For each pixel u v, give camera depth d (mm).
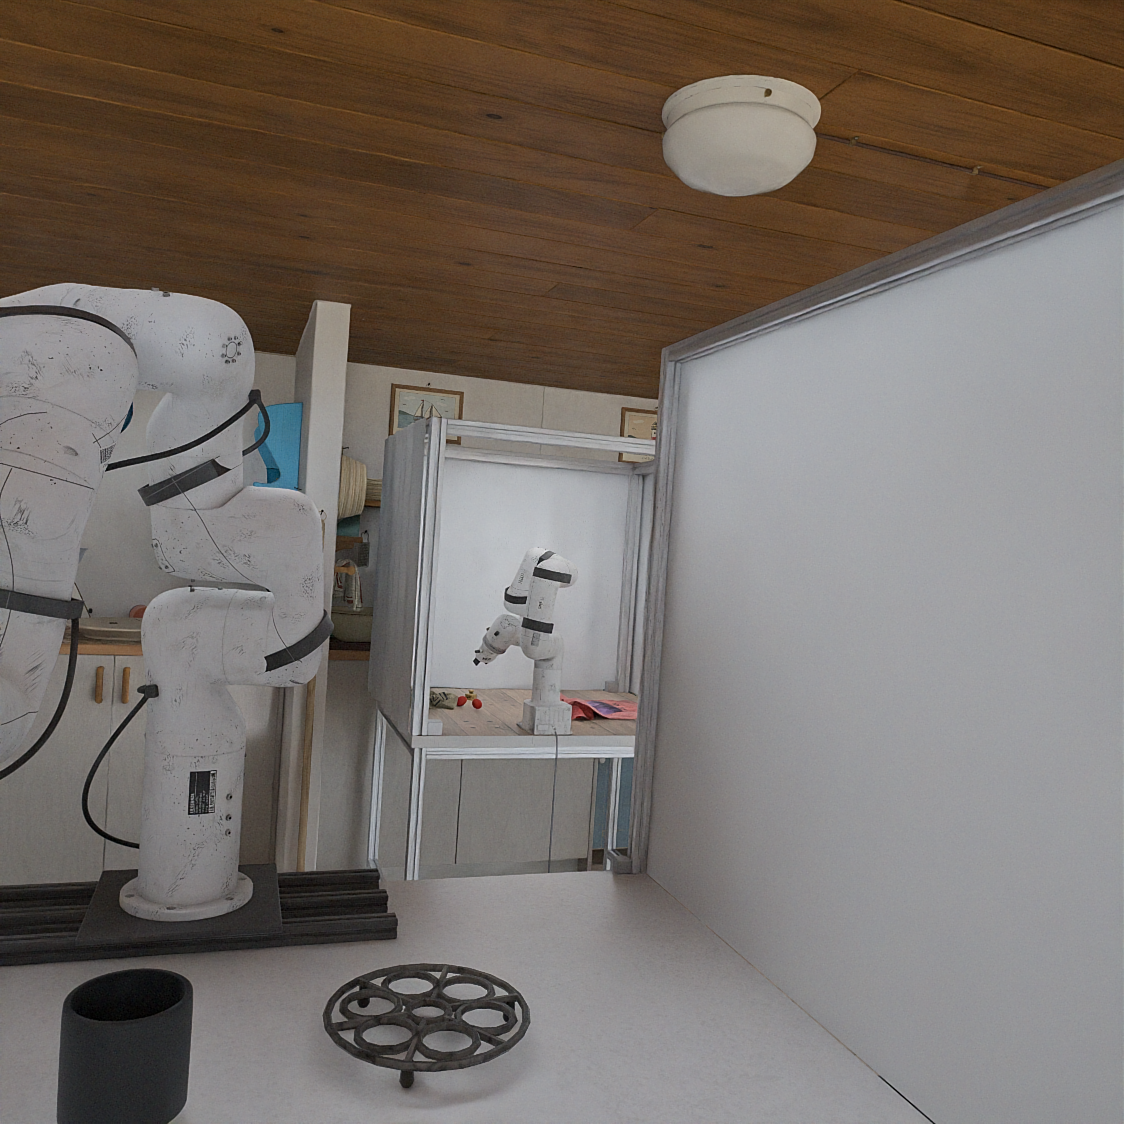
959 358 721
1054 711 620
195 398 828
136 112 1573
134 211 2087
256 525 882
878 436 808
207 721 921
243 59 1370
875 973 773
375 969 888
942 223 1837
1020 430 660
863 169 1609
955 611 710
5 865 2944
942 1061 697
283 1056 733
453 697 3002
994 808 664
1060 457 627
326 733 3242
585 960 937
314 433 2801
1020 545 655
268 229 2151
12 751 680
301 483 2993
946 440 730
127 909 914
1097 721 589
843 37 1208
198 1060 720
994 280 692
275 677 930
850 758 820
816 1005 846
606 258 2201
